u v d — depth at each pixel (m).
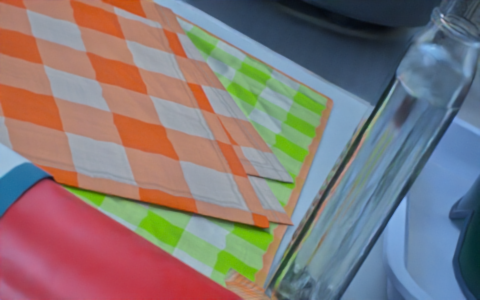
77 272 0.301
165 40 0.595
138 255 0.312
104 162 0.468
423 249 0.538
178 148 0.504
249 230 0.484
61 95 0.495
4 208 0.304
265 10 0.718
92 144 0.474
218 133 0.535
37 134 0.461
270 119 0.585
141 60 0.562
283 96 0.617
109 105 0.508
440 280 0.520
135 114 0.512
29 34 0.530
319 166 0.568
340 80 0.677
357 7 0.727
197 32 0.636
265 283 0.457
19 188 0.310
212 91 0.575
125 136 0.491
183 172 0.490
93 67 0.532
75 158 0.460
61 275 0.299
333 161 0.580
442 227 0.567
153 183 0.472
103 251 0.307
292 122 0.595
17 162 0.321
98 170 0.461
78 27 0.560
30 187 0.314
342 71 0.691
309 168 0.559
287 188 0.531
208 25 0.654
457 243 0.541
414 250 0.533
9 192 0.308
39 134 0.461
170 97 0.543
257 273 0.459
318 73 0.671
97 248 0.307
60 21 0.556
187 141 0.514
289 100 0.616
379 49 0.756
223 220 0.481
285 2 0.748
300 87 0.638
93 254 0.305
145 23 0.600
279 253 0.481
